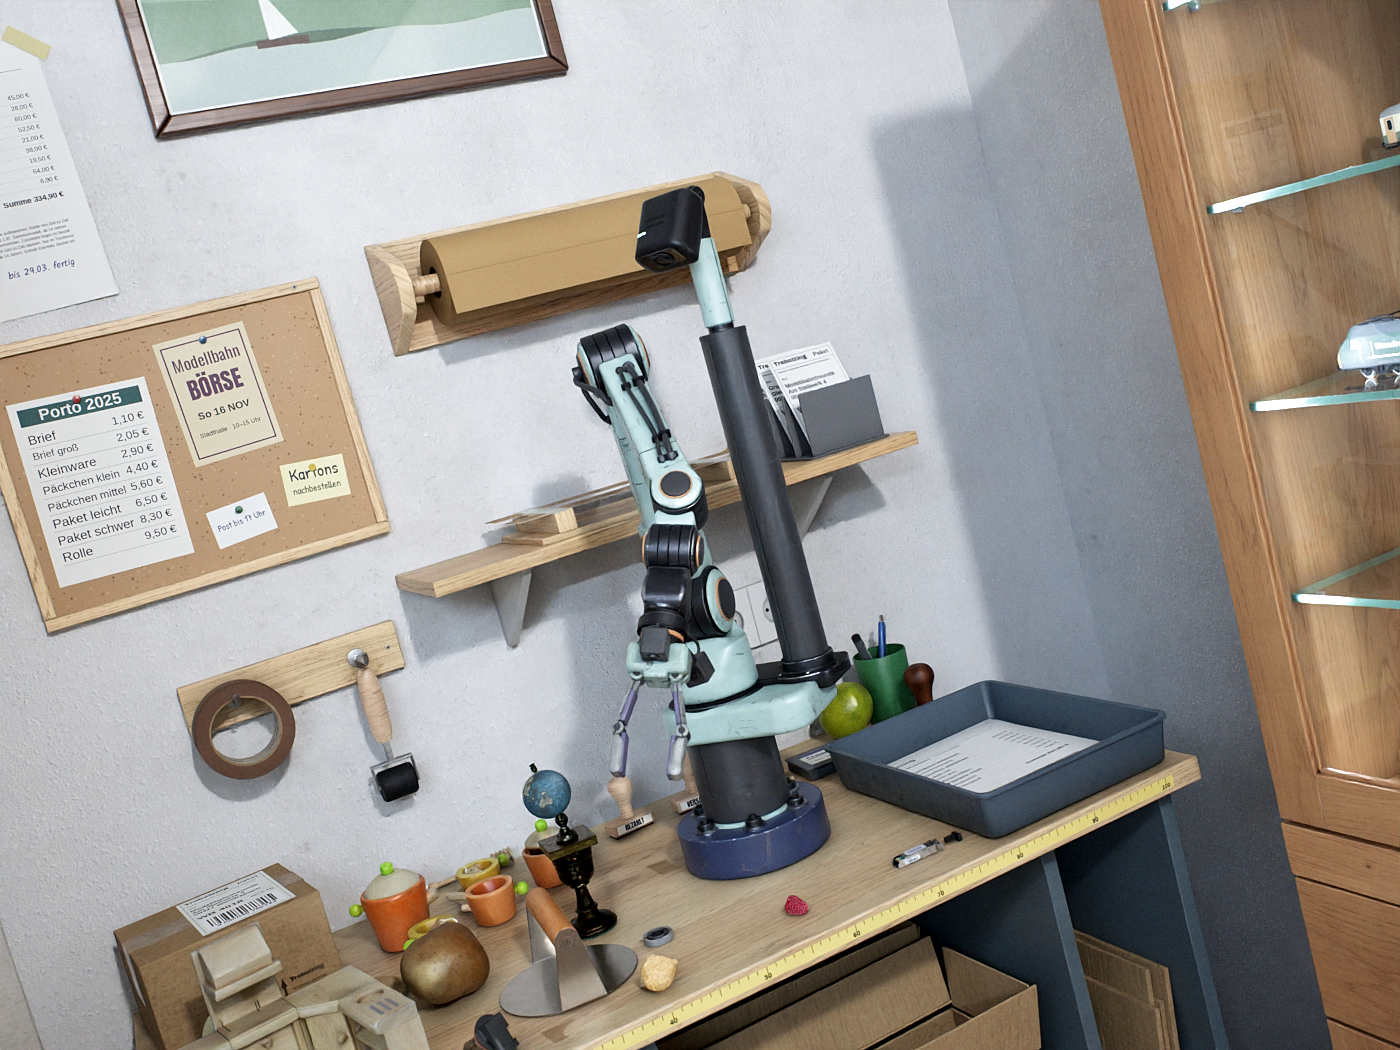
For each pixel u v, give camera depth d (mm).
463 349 1784
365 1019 1245
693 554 1273
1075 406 2087
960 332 2092
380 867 1587
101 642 1612
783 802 1568
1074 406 2089
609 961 1399
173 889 1643
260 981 1328
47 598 1573
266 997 1331
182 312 1631
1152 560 2034
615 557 1869
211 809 1661
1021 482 2138
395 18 1742
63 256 1593
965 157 2096
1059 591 2167
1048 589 2158
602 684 1861
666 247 1449
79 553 1591
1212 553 1922
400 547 1752
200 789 1656
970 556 2100
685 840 1562
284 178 1695
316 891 1513
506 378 1807
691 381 1914
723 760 1543
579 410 1848
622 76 1872
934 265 2074
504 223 1703
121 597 1610
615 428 1470
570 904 1586
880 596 2036
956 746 1744
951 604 2086
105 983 1614
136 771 1627
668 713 1557
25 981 1580
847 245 2013
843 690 1892
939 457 2077
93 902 1608
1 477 1554
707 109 1923
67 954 1597
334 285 1719
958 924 1716
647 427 1362
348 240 1726
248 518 1666
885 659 1901
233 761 1613
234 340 1660
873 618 2031
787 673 1559
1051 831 1452
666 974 1299
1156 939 1638
